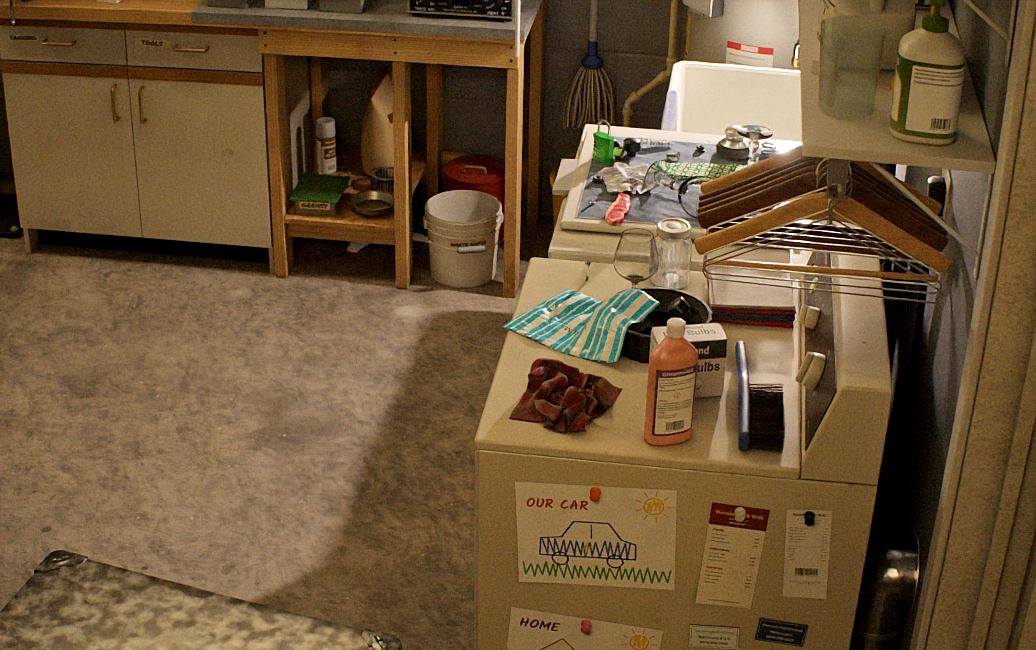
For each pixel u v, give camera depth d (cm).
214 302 507.0
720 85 455.9
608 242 344.4
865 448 268.1
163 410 452.6
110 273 522.8
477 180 530.0
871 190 276.1
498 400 290.0
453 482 425.4
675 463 275.2
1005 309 235.9
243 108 494.8
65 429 443.0
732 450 277.1
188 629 318.9
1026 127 222.0
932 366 297.6
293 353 480.9
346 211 515.9
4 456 430.7
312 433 444.2
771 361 303.0
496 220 511.9
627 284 328.3
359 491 421.1
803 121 252.9
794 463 273.8
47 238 538.9
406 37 471.7
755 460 274.5
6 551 394.4
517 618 296.5
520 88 481.3
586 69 528.2
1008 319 236.6
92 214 521.1
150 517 408.9
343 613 378.2
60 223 524.7
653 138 387.7
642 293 310.9
